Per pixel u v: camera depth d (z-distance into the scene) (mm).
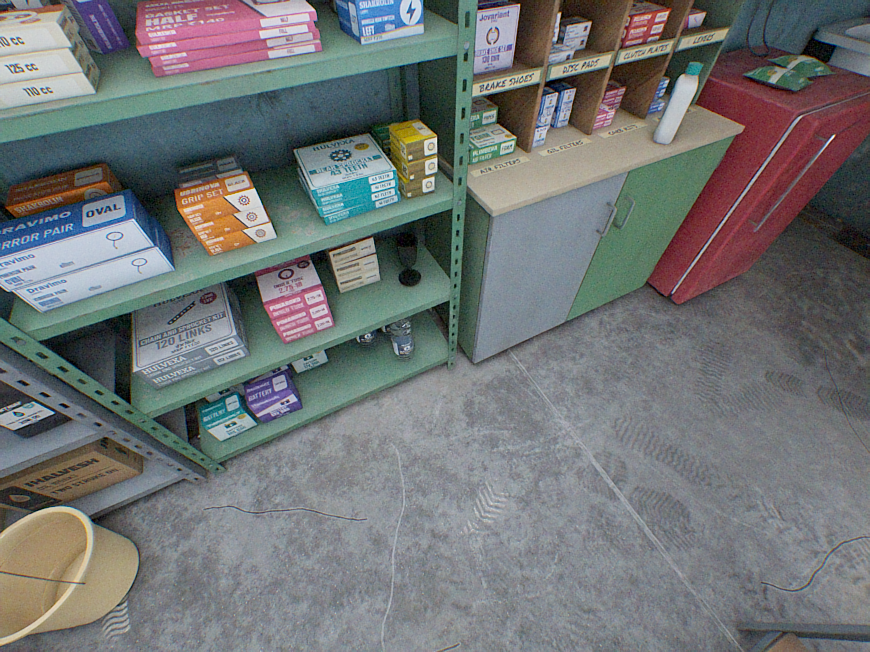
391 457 1322
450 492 1249
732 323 1672
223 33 542
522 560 1128
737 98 1202
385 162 839
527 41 914
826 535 1159
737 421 1390
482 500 1233
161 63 533
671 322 1679
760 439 1347
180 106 543
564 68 925
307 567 1123
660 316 1701
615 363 1551
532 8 864
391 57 625
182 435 1275
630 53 984
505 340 1462
